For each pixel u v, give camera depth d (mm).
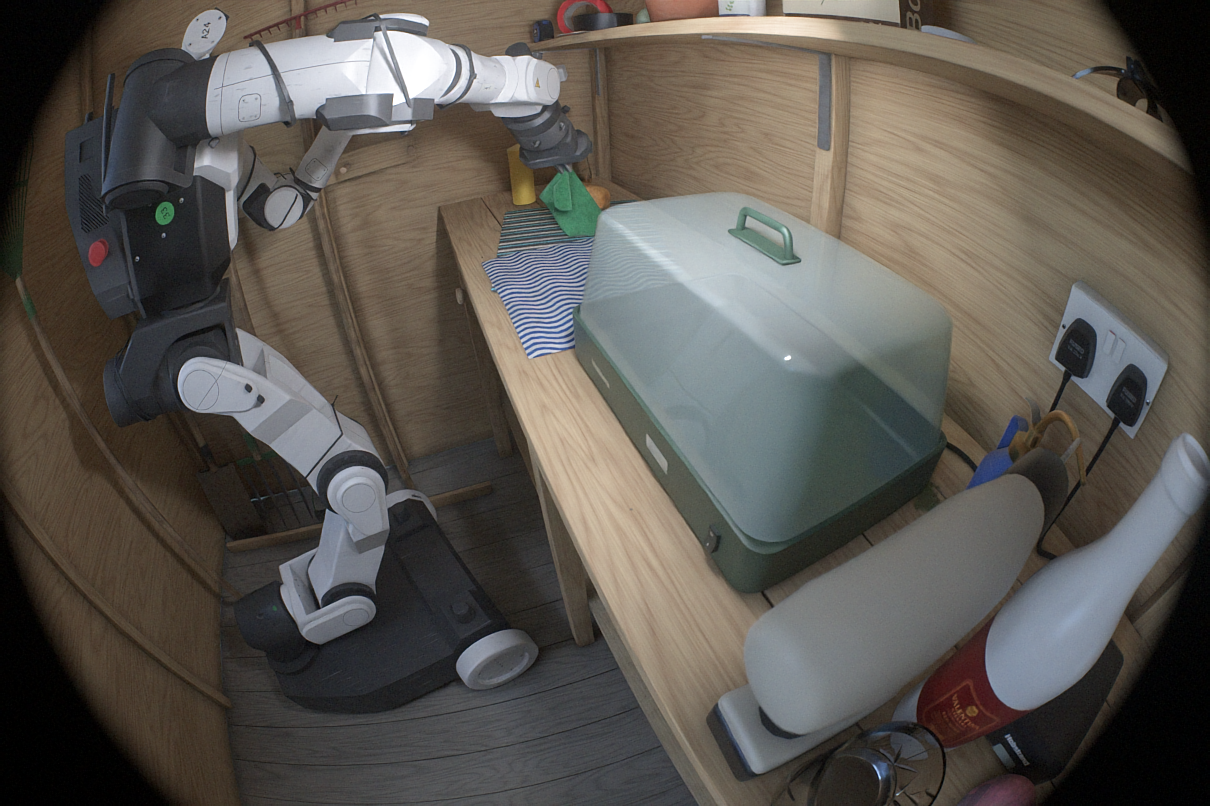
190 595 913
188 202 392
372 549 895
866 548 370
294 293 1206
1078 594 105
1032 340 377
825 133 559
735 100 762
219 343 561
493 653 910
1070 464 332
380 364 1438
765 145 737
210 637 911
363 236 1217
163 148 258
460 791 743
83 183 262
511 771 806
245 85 278
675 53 868
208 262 460
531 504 1506
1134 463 233
